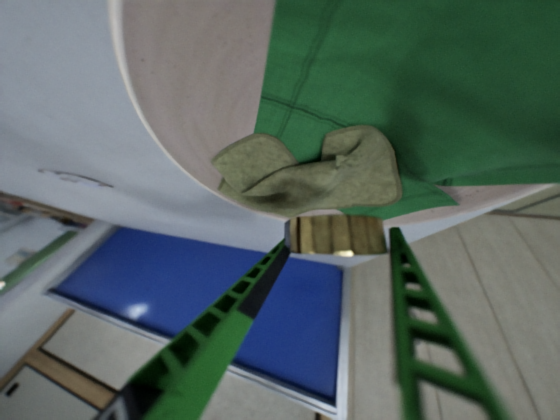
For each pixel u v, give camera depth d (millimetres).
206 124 127
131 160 240
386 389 714
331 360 618
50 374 906
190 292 861
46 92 151
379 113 99
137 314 827
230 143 150
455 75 63
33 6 93
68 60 118
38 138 235
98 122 176
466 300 873
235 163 165
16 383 909
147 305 849
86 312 845
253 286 87
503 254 991
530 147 75
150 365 66
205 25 69
